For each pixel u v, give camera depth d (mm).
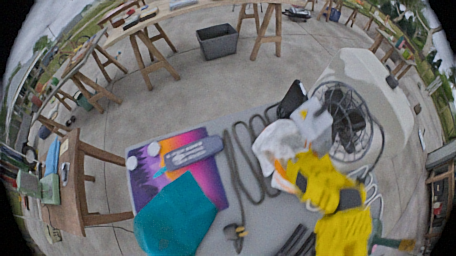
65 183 310
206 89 1344
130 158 310
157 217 270
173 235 245
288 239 248
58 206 255
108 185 981
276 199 288
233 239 230
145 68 1081
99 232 764
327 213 99
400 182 824
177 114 1247
